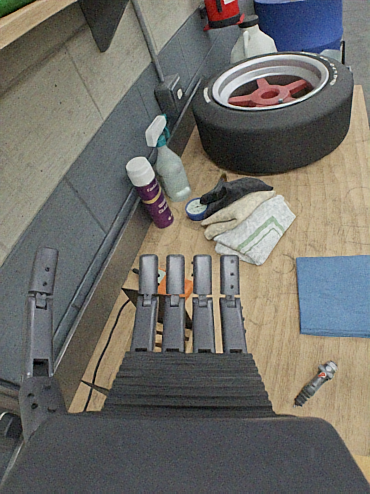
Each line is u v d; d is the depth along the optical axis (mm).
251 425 57
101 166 739
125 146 826
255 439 54
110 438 54
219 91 965
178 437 54
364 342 552
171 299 211
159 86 942
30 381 130
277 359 585
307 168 879
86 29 640
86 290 722
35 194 565
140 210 864
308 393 516
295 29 1699
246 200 757
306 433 54
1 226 503
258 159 849
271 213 737
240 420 59
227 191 773
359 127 924
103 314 739
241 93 1041
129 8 778
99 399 637
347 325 571
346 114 801
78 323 657
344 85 777
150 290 210
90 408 629
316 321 595
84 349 681
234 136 821
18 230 536
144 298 212
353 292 606
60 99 598
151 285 211
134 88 842
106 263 742
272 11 1686
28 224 556
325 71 834
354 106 998
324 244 709
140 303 207
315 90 783
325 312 600
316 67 875
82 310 674
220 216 760
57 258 183
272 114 769
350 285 617
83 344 677
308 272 664
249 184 794
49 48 554
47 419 59
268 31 1816
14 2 377
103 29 640
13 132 507
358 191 773
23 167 535
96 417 60
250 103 948
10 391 472
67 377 633
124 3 581
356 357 541
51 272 177
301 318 607
